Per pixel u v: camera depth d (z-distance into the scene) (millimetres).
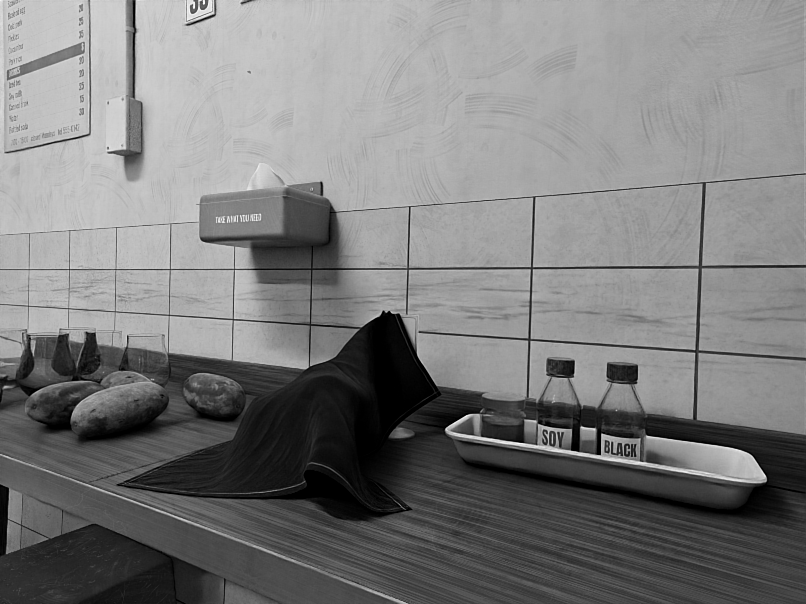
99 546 1012
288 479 500
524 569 376
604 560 394
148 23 1161
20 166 1455
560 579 365
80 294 1306
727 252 601
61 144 1348
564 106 695
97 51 1262
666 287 633
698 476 483
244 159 1009
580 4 686
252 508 467
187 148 1096
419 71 809
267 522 440
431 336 798
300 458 506
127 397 694
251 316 1000
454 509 477
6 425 733
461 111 772
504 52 739
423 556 390
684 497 501
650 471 507
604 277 669
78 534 1058
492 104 747
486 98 752
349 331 879
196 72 1080
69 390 726
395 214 832
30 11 1409
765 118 585
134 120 1159
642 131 647
